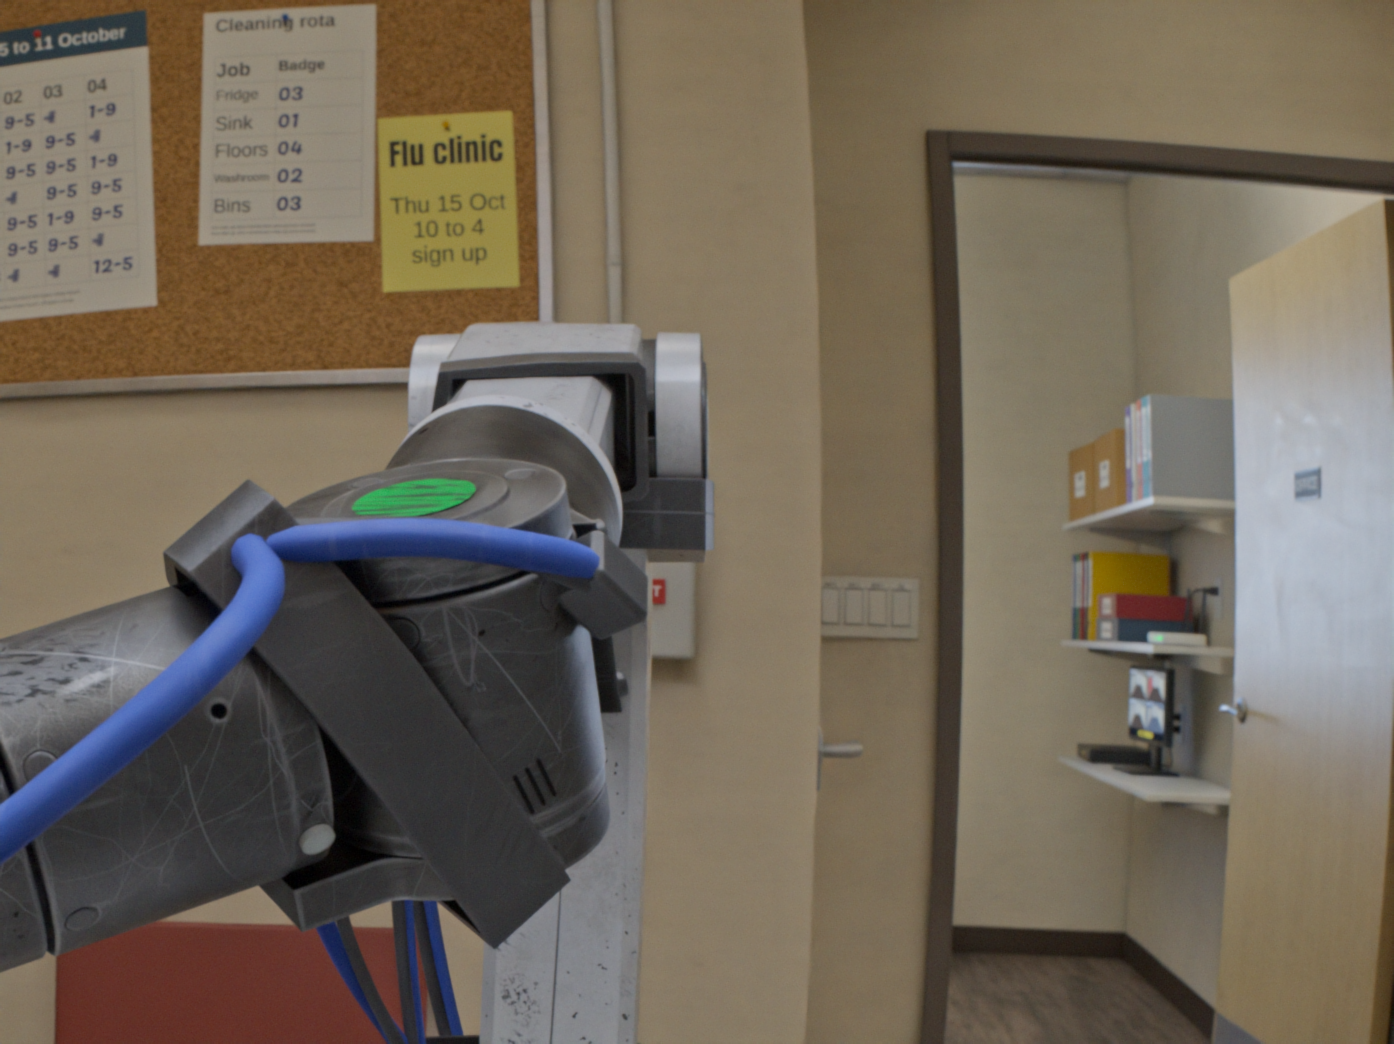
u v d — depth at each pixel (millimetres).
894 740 3353
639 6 1834
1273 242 4061
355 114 1932
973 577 6166
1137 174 3098
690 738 1931
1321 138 2921
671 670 1927
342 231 1955
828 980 3448
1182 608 4963
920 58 3149
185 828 316
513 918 345
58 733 310
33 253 2062
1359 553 3279
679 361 535
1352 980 3327
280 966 2041
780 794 1909
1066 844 6182
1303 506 3586
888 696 3346
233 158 1979
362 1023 2025
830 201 3247
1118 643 4905
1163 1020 5146
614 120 1847
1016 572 6116
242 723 315
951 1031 5090
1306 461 3549
